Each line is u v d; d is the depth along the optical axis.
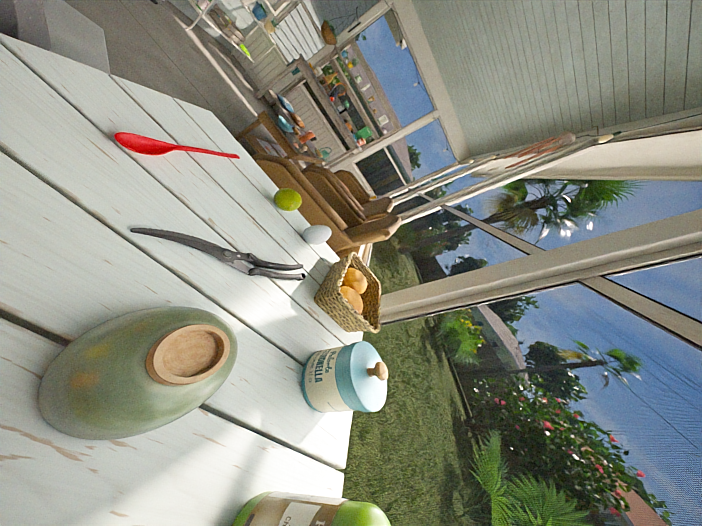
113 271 0.184
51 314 0.145
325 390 0.269
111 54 1.213
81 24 0.409
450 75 2.763
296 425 0.253
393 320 0.624
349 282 0.515
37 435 0.120
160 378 0.136
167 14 2.037
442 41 2.515
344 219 1.698
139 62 1.374
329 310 0.416
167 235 0.232
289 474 0.219
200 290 0.242
